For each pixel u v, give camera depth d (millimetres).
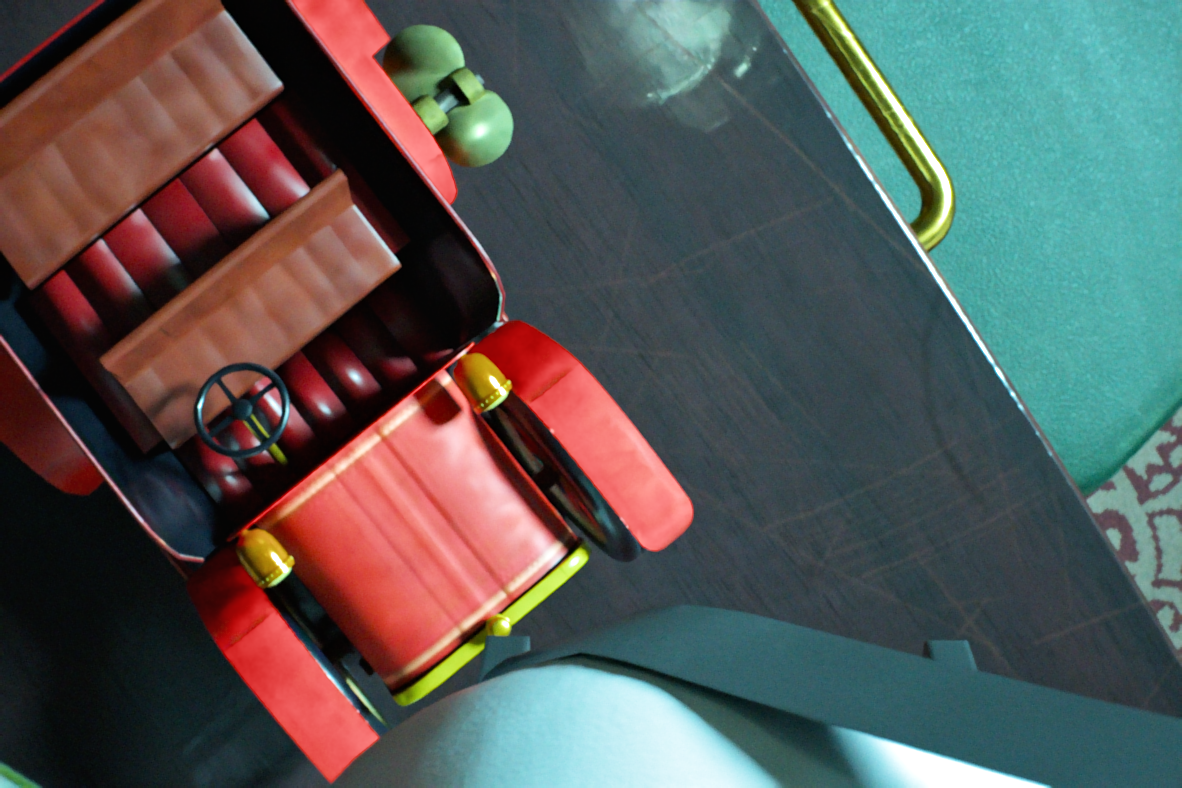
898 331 434
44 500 393
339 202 325
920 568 434
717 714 119
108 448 324
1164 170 643
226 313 326
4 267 329
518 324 377
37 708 391
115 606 395
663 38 424
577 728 120
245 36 340
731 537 424
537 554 357
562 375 354
